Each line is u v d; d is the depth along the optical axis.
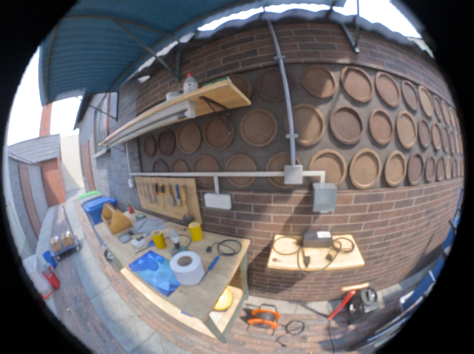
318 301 0.734
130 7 0.212
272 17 0.492
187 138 0.916
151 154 1.101
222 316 0.682
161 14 0.397
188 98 0.511
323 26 0.398
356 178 0.558
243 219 0.850
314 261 0.501
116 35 0.384
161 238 0.762
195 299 0.414
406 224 0.380
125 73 0.926
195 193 0.940
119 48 0.543
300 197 0.691
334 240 0.575
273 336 0.506
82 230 1.753
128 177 1.355
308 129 0.626
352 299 0.527
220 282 0.520
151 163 1.136
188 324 0.575
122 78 1.037
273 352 0.343
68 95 0.587
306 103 0.604
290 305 0.797
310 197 0.669
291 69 0.586
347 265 0.397
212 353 0.368
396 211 0.432
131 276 0.972
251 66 0.646
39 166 1.742
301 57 0.529
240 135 0.776
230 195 0.852
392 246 0.437
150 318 0.612
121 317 0.475
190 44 0.763
